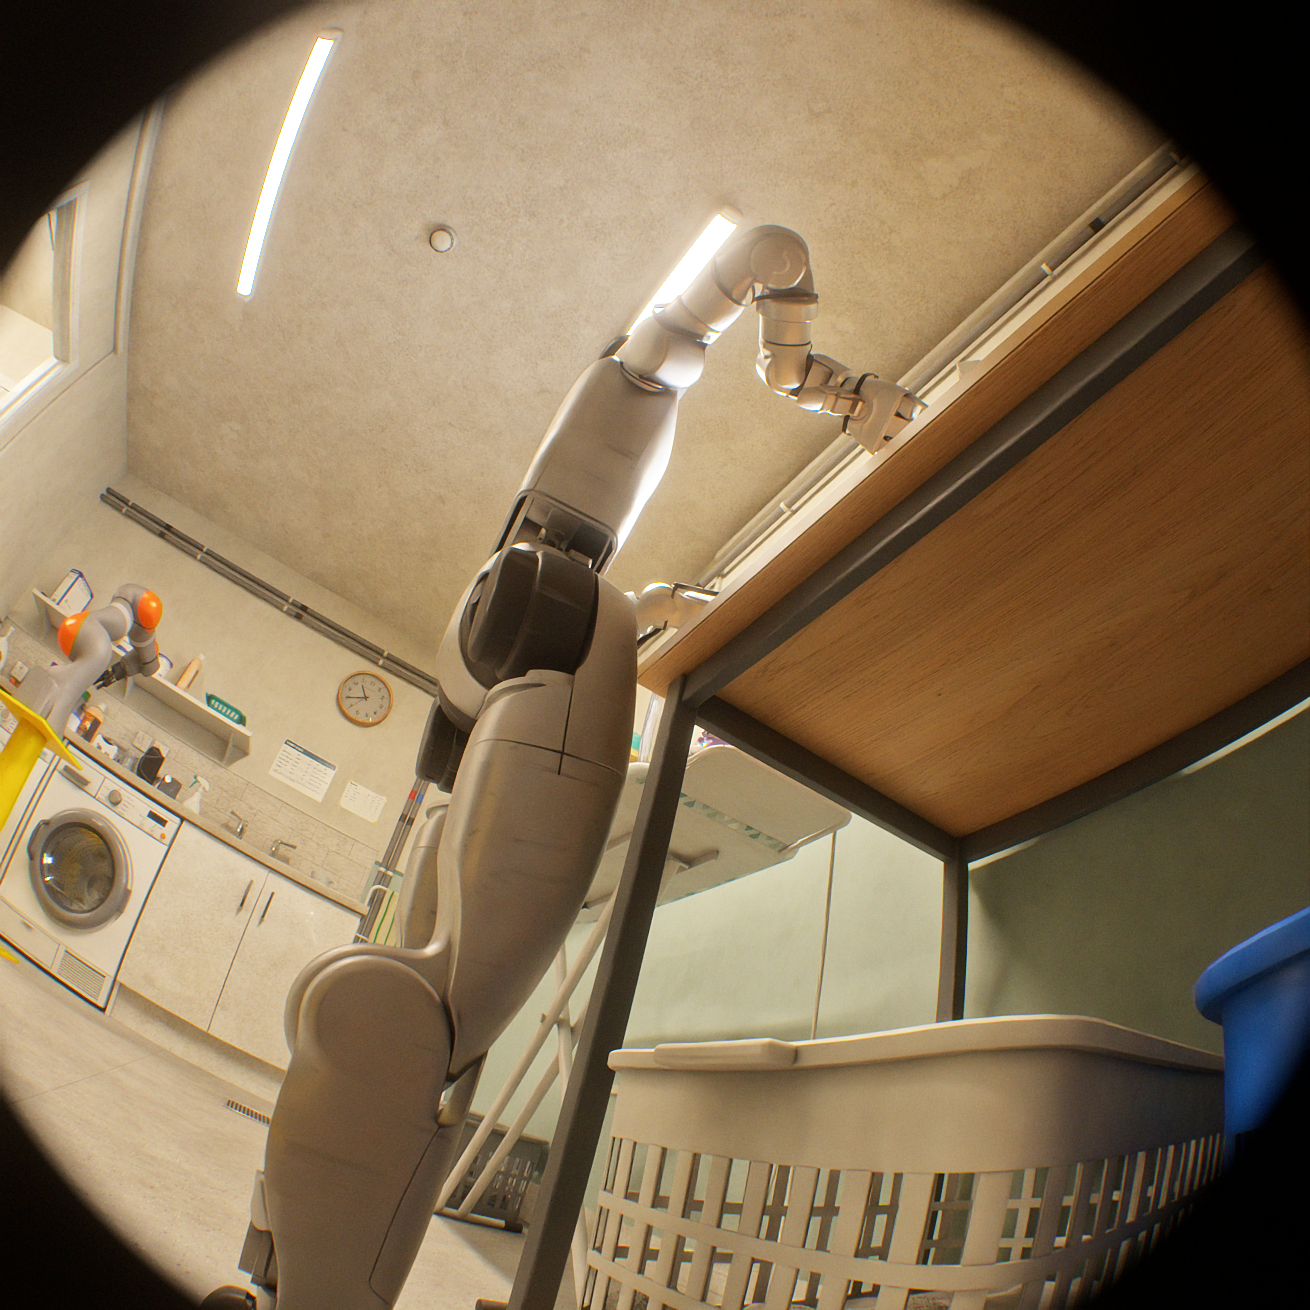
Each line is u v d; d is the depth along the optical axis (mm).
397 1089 275
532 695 415
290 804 2925
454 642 558
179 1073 1447
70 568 2654
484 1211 1281
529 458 2604
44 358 2174
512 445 2568
